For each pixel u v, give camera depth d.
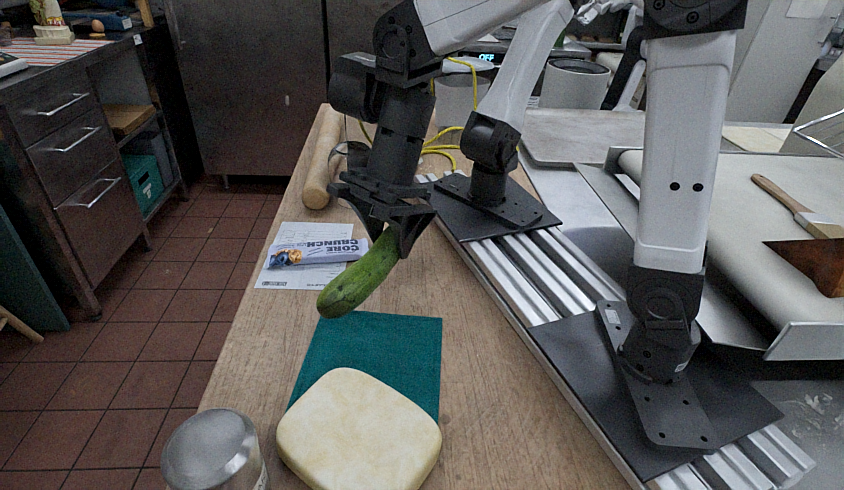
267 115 2.325
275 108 2.306
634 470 0.396
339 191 0.502
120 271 1.988
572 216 0.852
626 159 0.777
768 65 2.534
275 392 0.490
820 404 0.525
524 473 0.434
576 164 0.792
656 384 0.462
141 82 2.128
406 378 0.516
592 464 0.446
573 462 0.446
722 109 0.329
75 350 1.616
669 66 0.322
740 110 2.685
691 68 0.317
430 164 1.003
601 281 0.633
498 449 0.453
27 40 1.709
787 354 0.457
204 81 2.202
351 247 0.695
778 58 2.514
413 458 0.403
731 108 2.673
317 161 0.866
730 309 0.511
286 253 0.670
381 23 0.423
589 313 0.560
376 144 0.490
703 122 0.333
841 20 2.930
